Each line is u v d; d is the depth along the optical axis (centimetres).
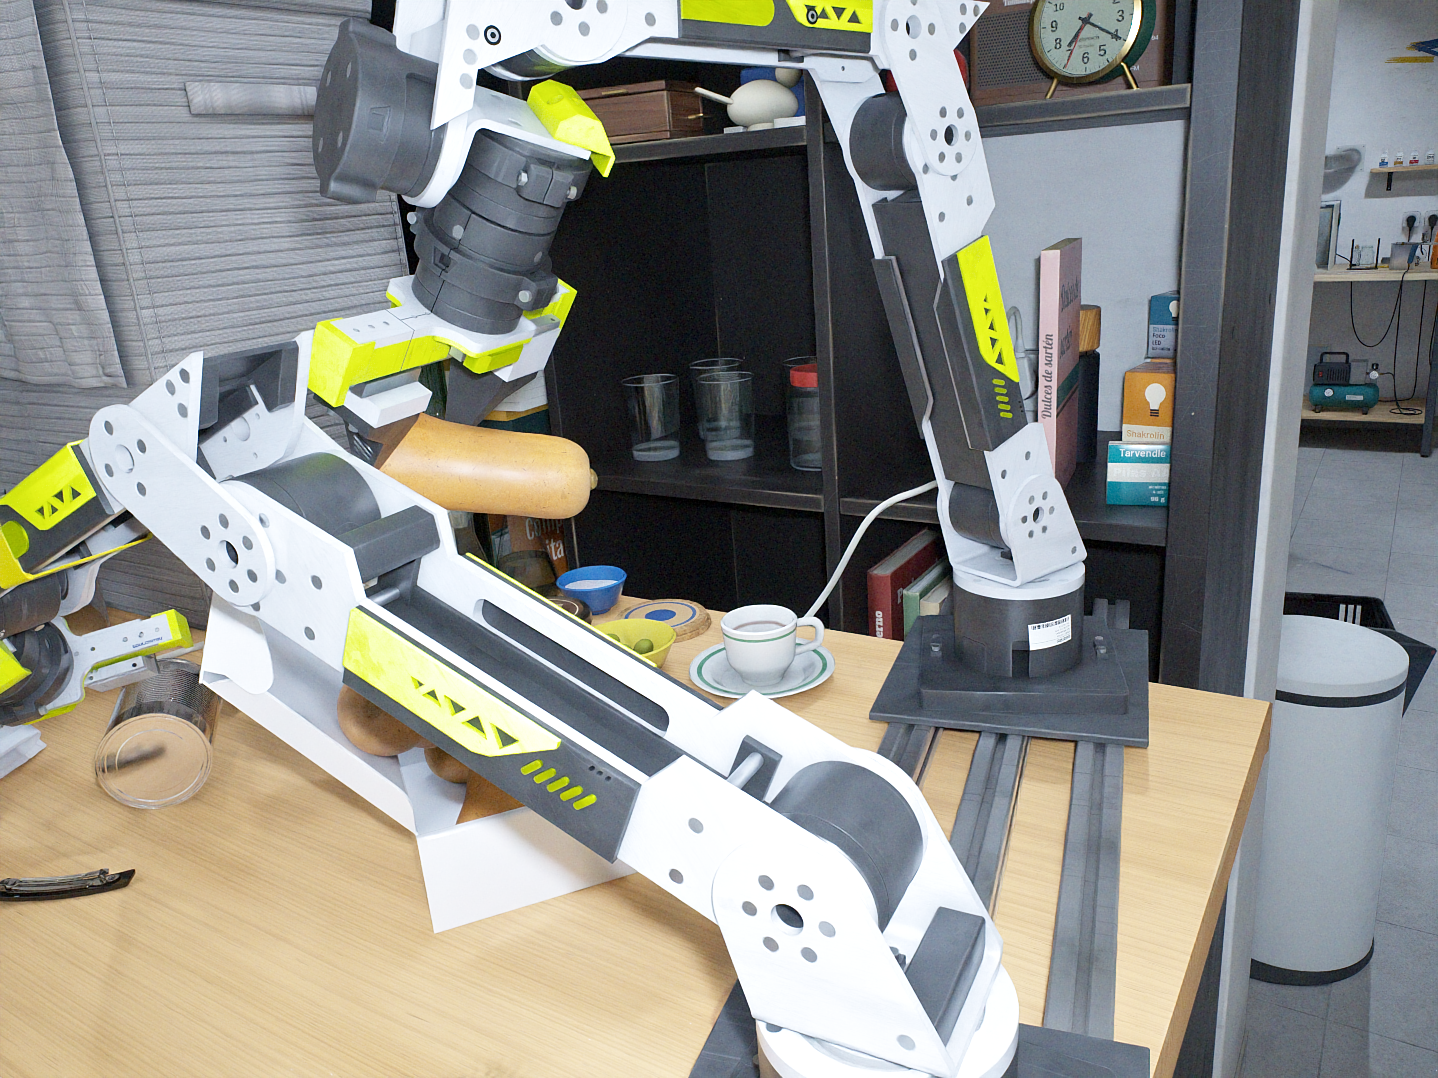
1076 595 77.4
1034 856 66.4
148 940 65.0
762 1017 37.8
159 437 43.7
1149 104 85.8
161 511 44.9
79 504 47.3
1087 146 123.1
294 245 116.1
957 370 69.3
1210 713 81.5
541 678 45.3
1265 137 96.9
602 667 43.9
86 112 98.0
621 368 137.1
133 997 60.2
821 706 87.3
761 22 53.9
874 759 40.0
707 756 42.8
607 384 135.1
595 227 130.0
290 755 86.1
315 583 42.6
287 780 82.3
